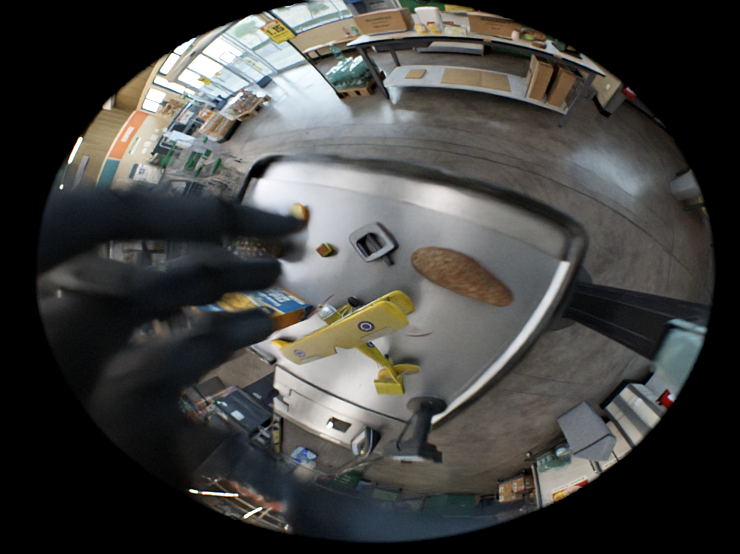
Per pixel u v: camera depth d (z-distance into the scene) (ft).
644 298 0.794
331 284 1.656
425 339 1.426
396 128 4.029
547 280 1.097
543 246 1.133
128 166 8.254
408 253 1.435
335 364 1.713
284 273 0.217
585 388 2.544
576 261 0.929
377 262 1.515
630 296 1.042
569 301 2.396
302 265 1.746
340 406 1.724
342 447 1.846
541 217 1.116
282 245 0.171
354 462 1.842
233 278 0.165
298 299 1.736
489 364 1.259
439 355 1.393
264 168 1.970
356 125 4.387
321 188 1.645
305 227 0.179
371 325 1.037
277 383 2.031
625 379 1.819
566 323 2.425
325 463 2.142
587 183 2.543
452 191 1.332
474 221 1.302
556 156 2.745
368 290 1.552
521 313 1.179
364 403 1.652
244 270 0.175
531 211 1.115
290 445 2.386
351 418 1.700
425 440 0.904
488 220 1.266
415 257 1.186
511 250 1.190
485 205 1.262
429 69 2.725
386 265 1.493
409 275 1.442
